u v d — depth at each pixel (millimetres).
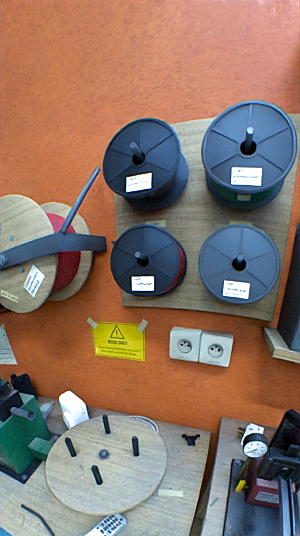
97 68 160
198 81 156
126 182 259
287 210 263
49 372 859
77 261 462
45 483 599
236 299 353
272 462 357
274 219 285
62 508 538
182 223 354
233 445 589
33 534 474
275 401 592
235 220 315
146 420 807
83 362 760
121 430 572
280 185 228
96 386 818
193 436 711
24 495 564
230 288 345
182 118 209
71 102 211
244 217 305
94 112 223
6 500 547
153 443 533
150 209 334
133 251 360
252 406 636
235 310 450
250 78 135
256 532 382
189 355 557
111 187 270
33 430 638
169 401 744
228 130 164
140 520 513
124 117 225
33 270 383
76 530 490
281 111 126
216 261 324
